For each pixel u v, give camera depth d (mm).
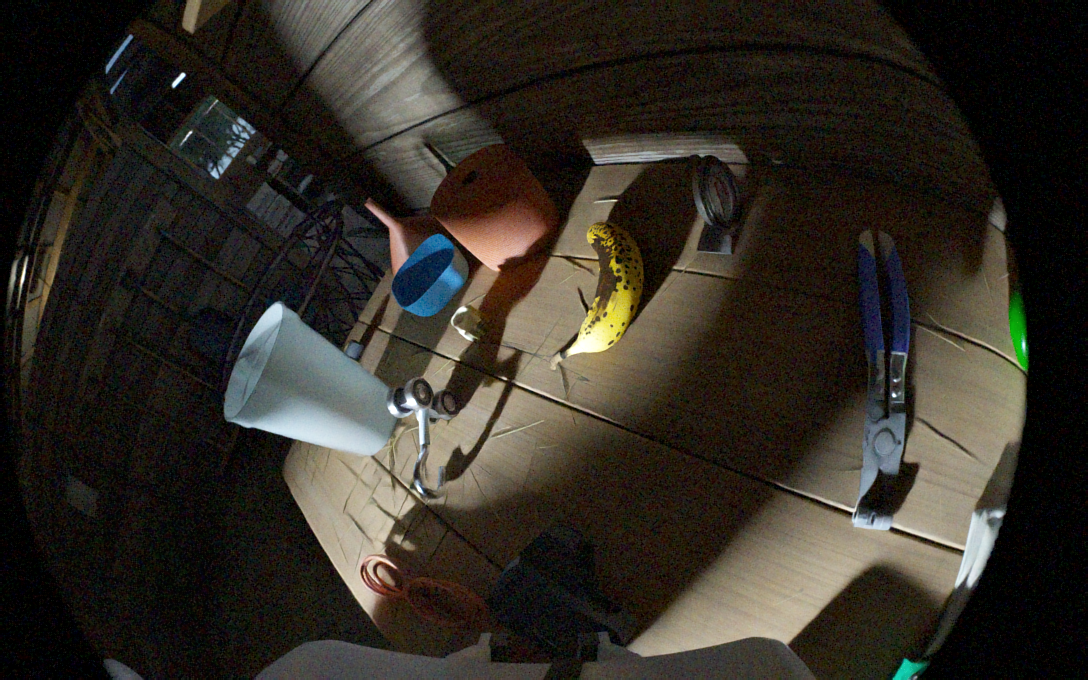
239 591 2178
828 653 139
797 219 275
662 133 361
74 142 1436
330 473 494
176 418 2395
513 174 381
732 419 250
